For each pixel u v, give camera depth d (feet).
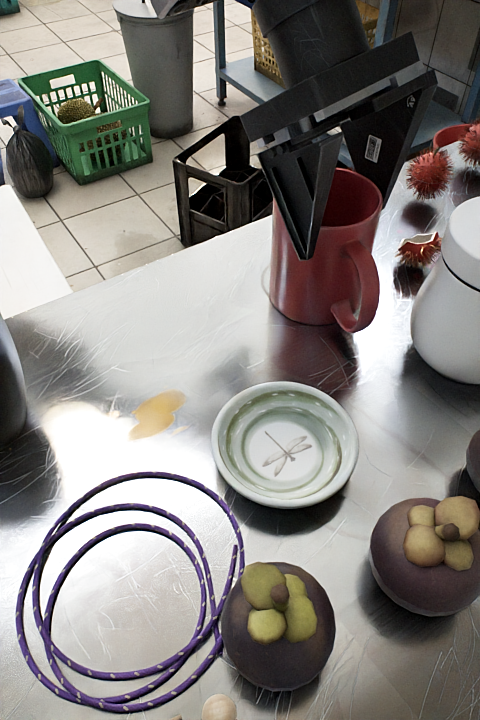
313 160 1.167
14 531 1.163
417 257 1.624
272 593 0.862
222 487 1.224
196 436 1.309
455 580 0.935
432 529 0.956
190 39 7.081
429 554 0.935
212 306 1.592
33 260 2.277
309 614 0.883
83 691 0.976
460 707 0.958
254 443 1.263
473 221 1.205
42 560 1.123
